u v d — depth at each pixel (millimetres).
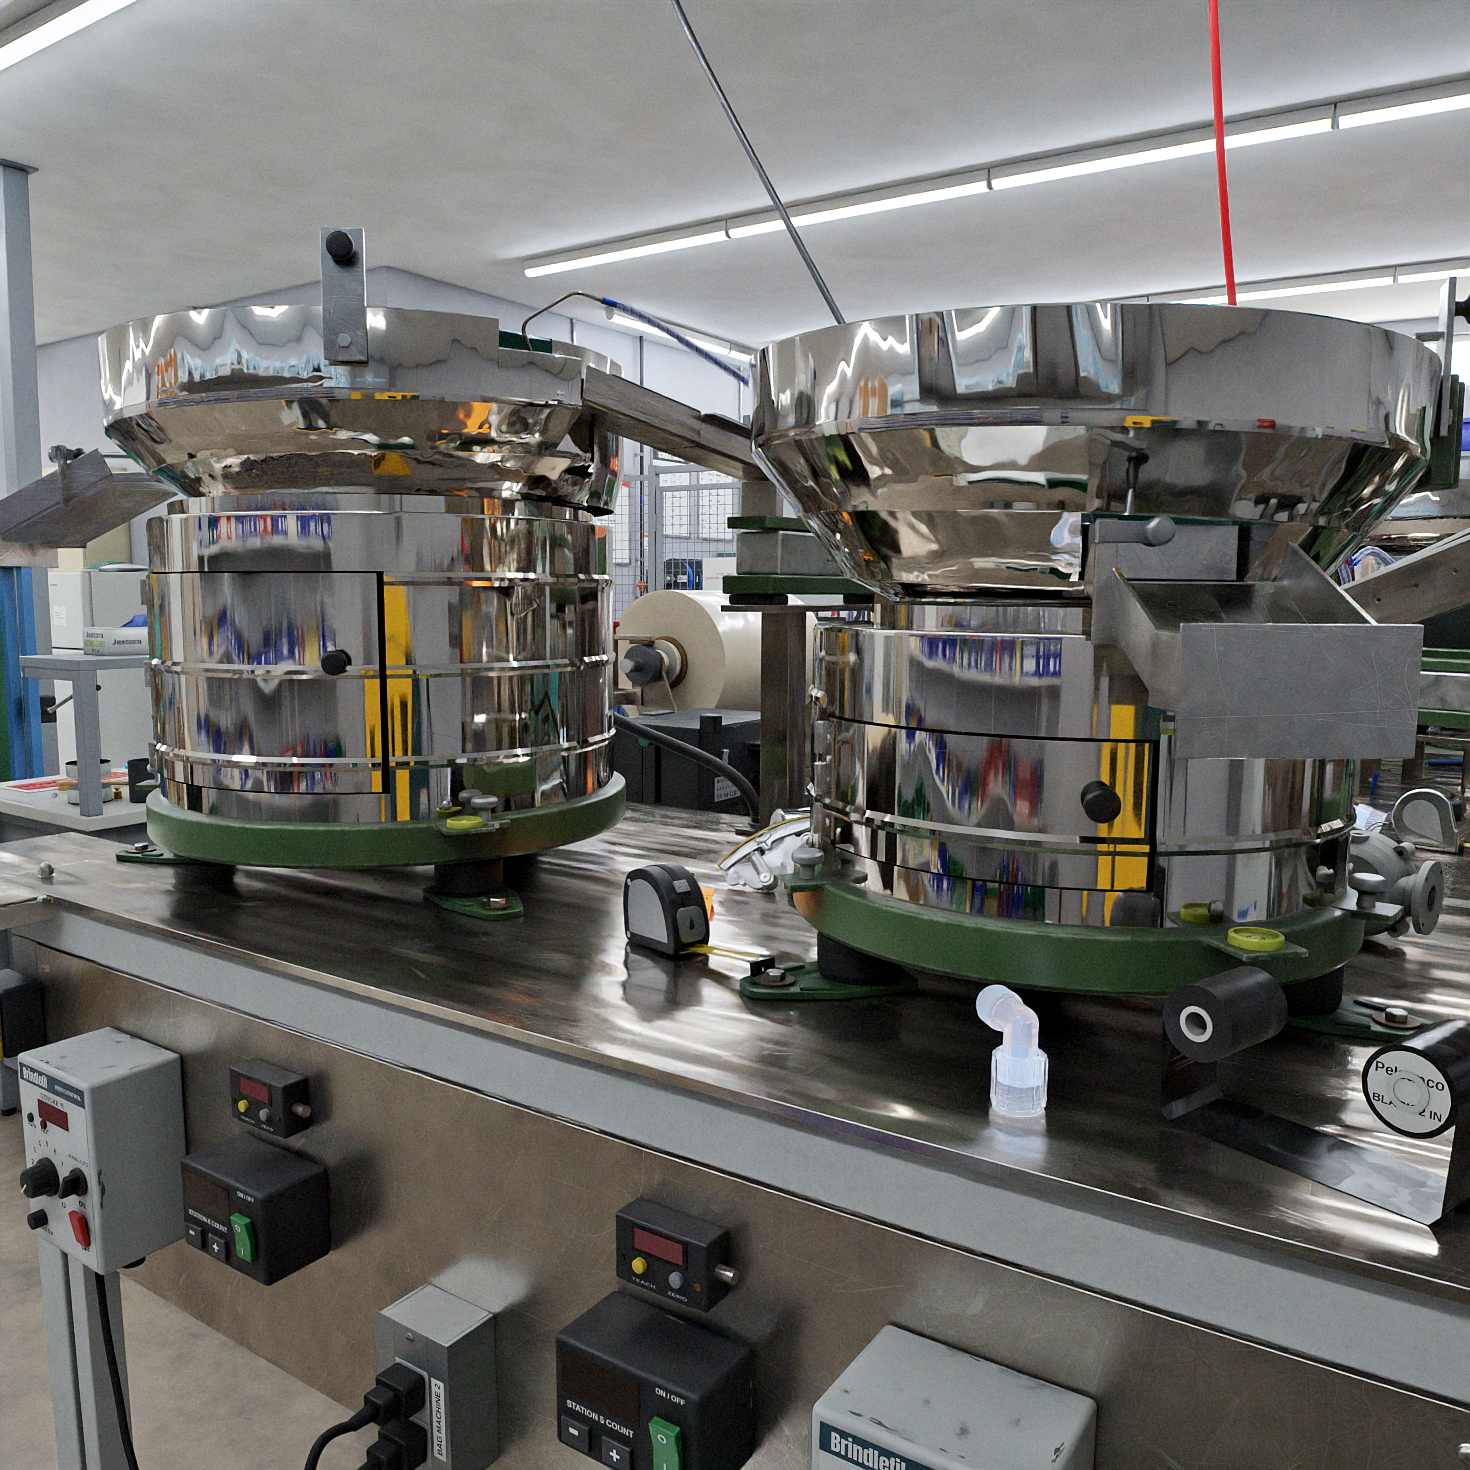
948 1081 705
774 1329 703
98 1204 976
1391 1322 515
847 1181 665
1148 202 4930
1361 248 5530
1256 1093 687
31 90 3819
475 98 3923
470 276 6185
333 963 921
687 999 845
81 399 7663
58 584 6761
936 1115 658
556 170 4610
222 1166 928
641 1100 743
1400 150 4290
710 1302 702
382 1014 875
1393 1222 543
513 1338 831
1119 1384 587
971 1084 700
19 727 4438
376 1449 803
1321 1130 638
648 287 6408
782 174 4646
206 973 998
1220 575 745
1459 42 3427
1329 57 3550
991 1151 616
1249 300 6559
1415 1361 511
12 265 4529
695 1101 719
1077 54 3568
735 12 3328
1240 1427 556
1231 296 2221
